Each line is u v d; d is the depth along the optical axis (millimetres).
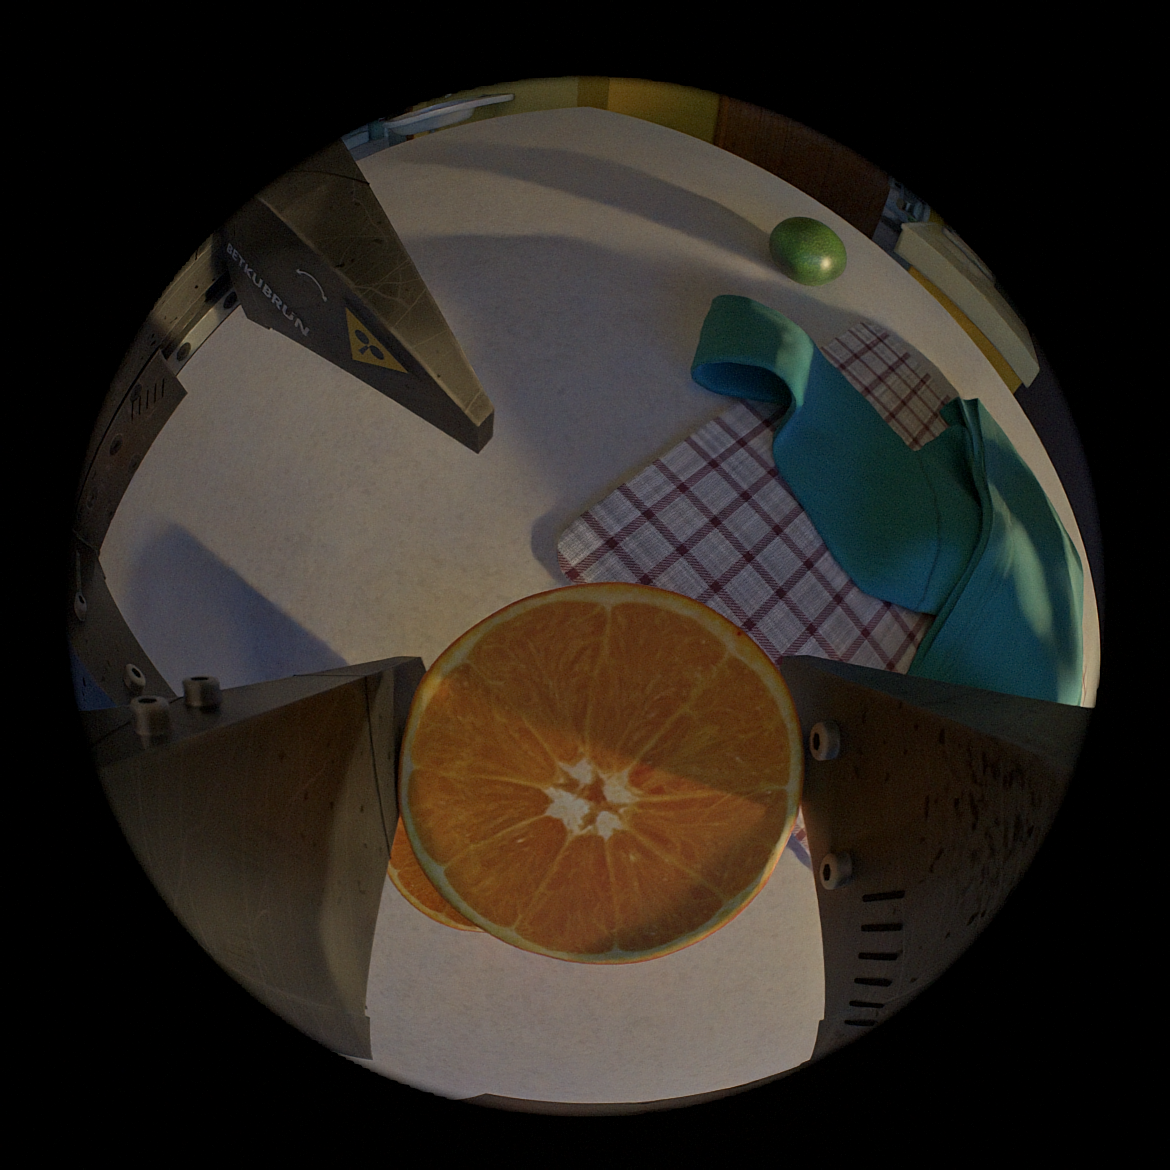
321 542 206
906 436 230
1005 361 372
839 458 217
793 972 154
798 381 191
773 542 208
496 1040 142
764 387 227
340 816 58
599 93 538
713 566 204
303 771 50
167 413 82
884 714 52
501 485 215
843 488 212
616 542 206
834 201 1052
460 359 77
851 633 198
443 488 214
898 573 190
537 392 230
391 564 204
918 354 258
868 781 54
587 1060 139
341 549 205
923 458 217
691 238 277
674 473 216
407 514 210
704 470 217
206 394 236
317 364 238
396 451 219
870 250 303
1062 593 156
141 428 73
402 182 319
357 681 68
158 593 197
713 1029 145
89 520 61
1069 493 511
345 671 74
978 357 271
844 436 221
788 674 89
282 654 191
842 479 213
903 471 215
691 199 300
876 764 52
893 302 275
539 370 234
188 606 195
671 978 156
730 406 231
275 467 218
